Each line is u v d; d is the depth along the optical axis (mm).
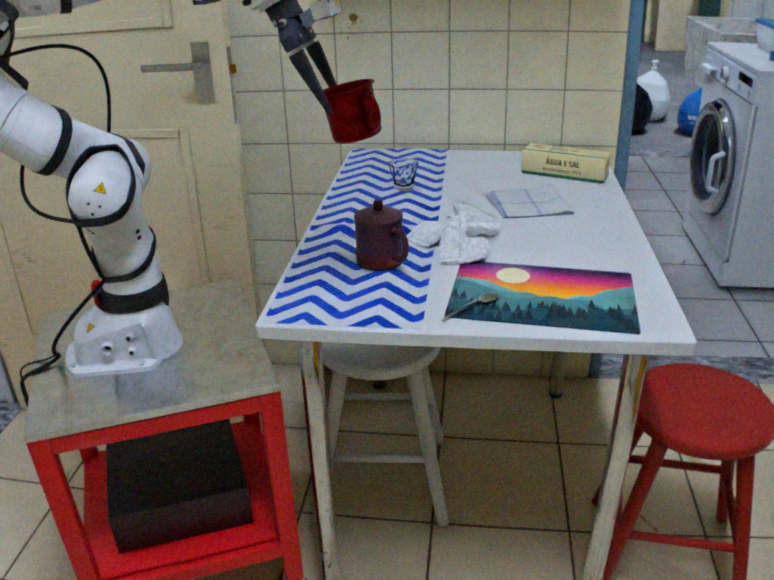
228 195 1690
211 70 1552
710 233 2775
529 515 1714
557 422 2026
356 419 2088
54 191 1779
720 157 2518
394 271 1278
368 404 2150
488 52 1798
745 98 2386
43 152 1121
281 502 1350
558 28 1741
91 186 1085
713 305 2563
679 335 1044
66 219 1114
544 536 1651
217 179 1676
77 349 1276
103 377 1268
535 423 2028
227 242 1751
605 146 1862
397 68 1855
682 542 1369
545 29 1748
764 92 2300
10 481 1893
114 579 1336
